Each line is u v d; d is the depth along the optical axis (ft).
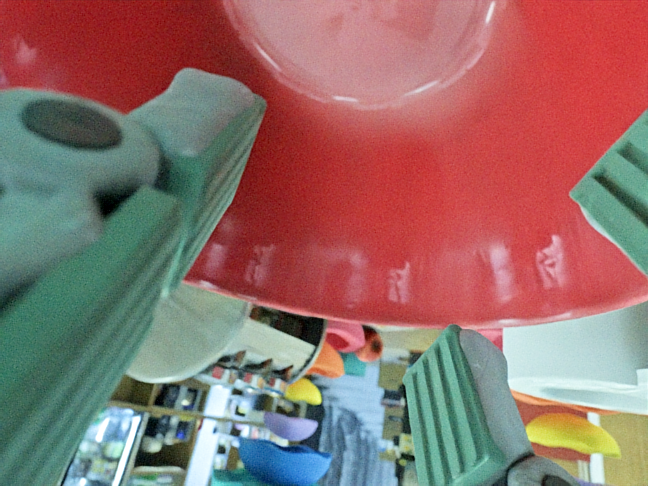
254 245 1.041
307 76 0.969
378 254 1.032
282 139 1.038
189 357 1.343
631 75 0.535
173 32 0.796
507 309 0.822
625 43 0.523
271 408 15.974
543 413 2.301
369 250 1.042
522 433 0.246
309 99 1.012
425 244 0.980
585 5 0.577
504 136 0.834
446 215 0.953
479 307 0.872
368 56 0.889
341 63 0.918
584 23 0.593
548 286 0.752
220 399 23.826
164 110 0.166
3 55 0.533
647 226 0.186
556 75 0.696
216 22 0.843
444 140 0.950
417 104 0.962
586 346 0.936
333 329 2.332
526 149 0.793
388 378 18.773
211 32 0.853
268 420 2.374
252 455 2.206
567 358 0.950
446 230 0.951
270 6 0.823
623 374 0.889
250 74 0.950
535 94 0.752
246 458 2.239
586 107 0.648
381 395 20.121
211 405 23.991
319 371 2.692
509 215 0.836
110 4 0.654
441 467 0.250
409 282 0.989
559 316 0.726
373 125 1.025
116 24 0.688
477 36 0.799
